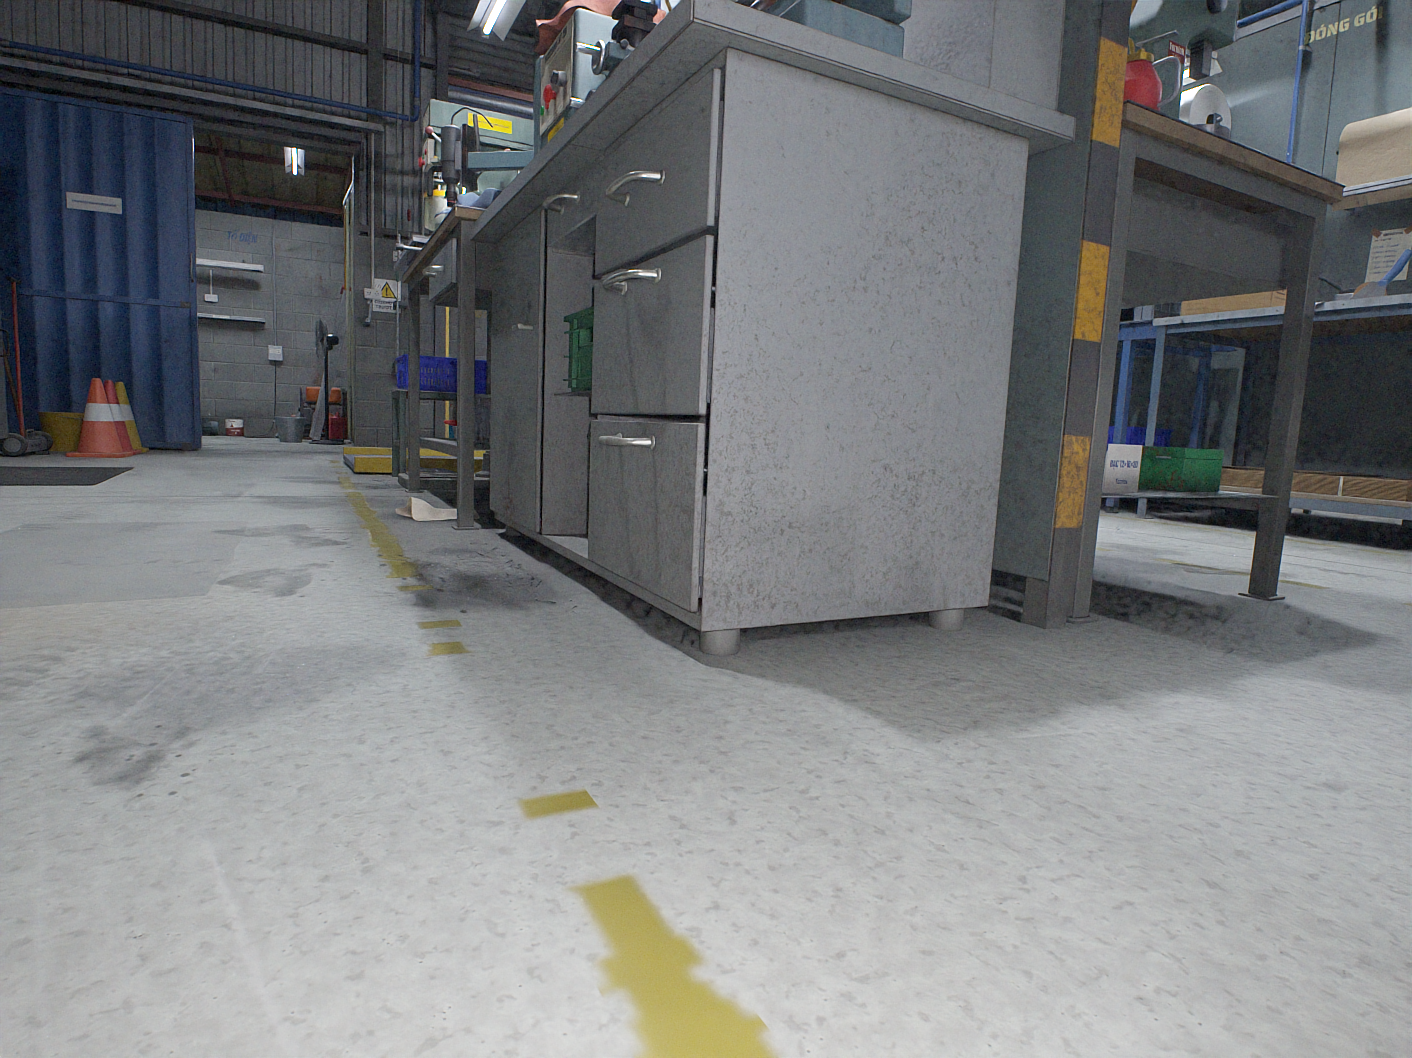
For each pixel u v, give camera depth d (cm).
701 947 46.0
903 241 108.5
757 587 105.4
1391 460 320.7
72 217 494.6
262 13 537.2
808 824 61.3
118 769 64.5
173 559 154.6
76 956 42.2
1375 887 54.7
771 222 98.7
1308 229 154.3
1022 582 171.6
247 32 536.7
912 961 45.5
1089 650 116.9
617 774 68.6
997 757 75.8
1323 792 70.3
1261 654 118.5
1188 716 89.5
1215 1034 40.3
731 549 102.7
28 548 158.9
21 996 38.9
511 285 183.2
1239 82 369.2
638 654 105.1
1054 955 46.4
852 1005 41.7
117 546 165.9
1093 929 49.1
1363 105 324.7
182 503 245.2
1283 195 146.9
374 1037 38.0
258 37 538.3
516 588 142.8
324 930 45.8
